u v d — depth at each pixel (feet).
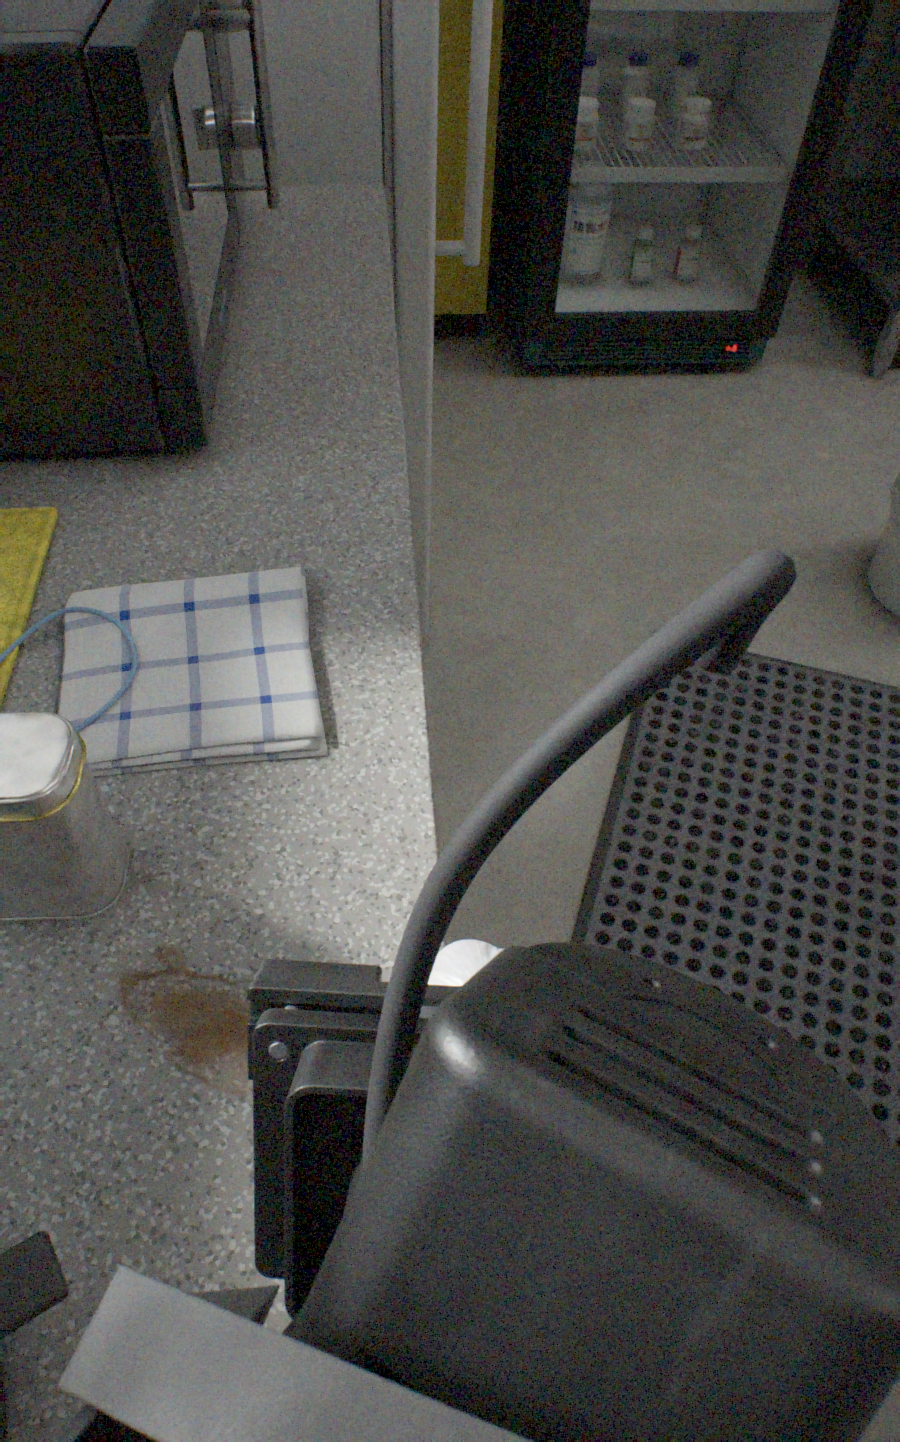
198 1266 1.260
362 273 3.072
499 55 6.717
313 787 1.766
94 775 1.772
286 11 3.370
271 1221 0.759
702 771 5.373
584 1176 0.303
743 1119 0.337
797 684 5.802
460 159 7.238
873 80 8.406
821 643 6.094
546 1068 0.321
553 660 5.974
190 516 2.267
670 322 7.659
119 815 1.722
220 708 1.851
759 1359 0.284
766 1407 0.284
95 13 1.841
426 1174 0.325
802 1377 0.280
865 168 8.984
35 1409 1.156
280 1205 0.756
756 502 7.021
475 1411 0.322
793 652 6.040
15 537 2.193
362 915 1.599
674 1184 0.294
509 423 7.639
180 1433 0.321
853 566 6.577
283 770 1.790
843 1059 4.325
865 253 8.212
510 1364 0.316
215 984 1.518
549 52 6.396
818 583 6.460
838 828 5.134
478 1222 0.318
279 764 1.799
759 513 6.938
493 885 4.950
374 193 3.484
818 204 8.917
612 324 7.647
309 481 2.358
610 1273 0.301
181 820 1.716
